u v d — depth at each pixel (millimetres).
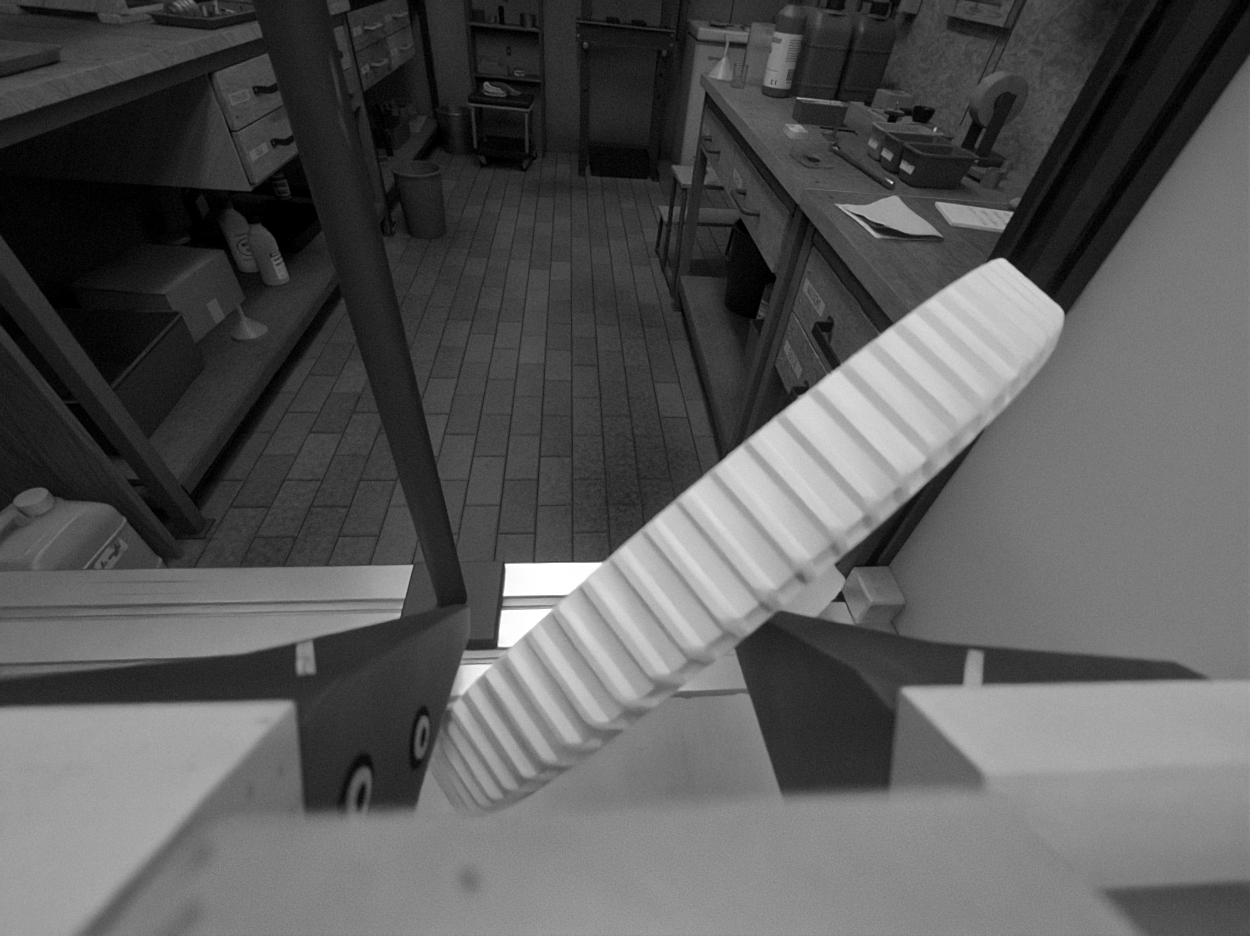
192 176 1532
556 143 3948
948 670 57
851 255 819
